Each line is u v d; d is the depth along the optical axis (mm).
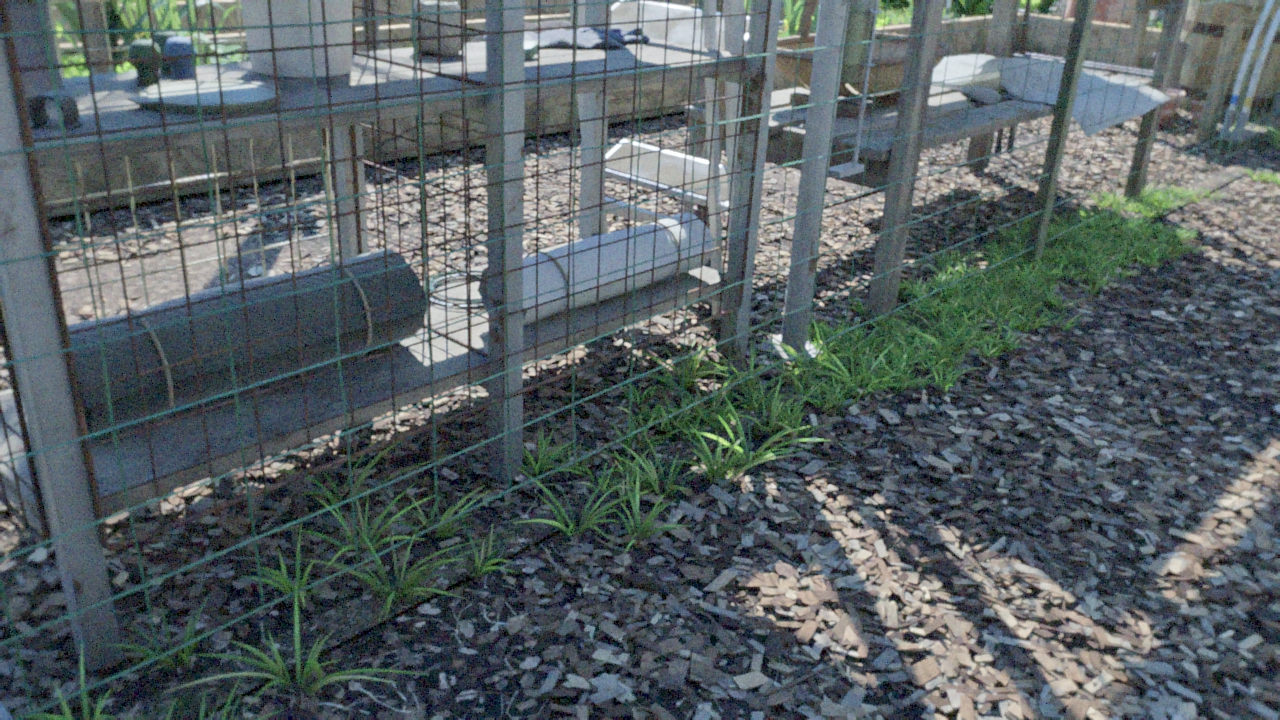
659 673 1002
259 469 1310
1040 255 2175
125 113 932
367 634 1039
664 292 1502
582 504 1265
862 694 989
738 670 1013
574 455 1265
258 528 1196
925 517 1290
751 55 1279
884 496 1305
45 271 819
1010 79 2272
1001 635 1074
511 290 1197
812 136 1554
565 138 3028
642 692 986
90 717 922
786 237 2274
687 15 1651
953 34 4626
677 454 1320
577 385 1557
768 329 1790
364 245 1404
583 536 1214
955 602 1136
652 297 1381
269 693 958
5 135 769
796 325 1675
